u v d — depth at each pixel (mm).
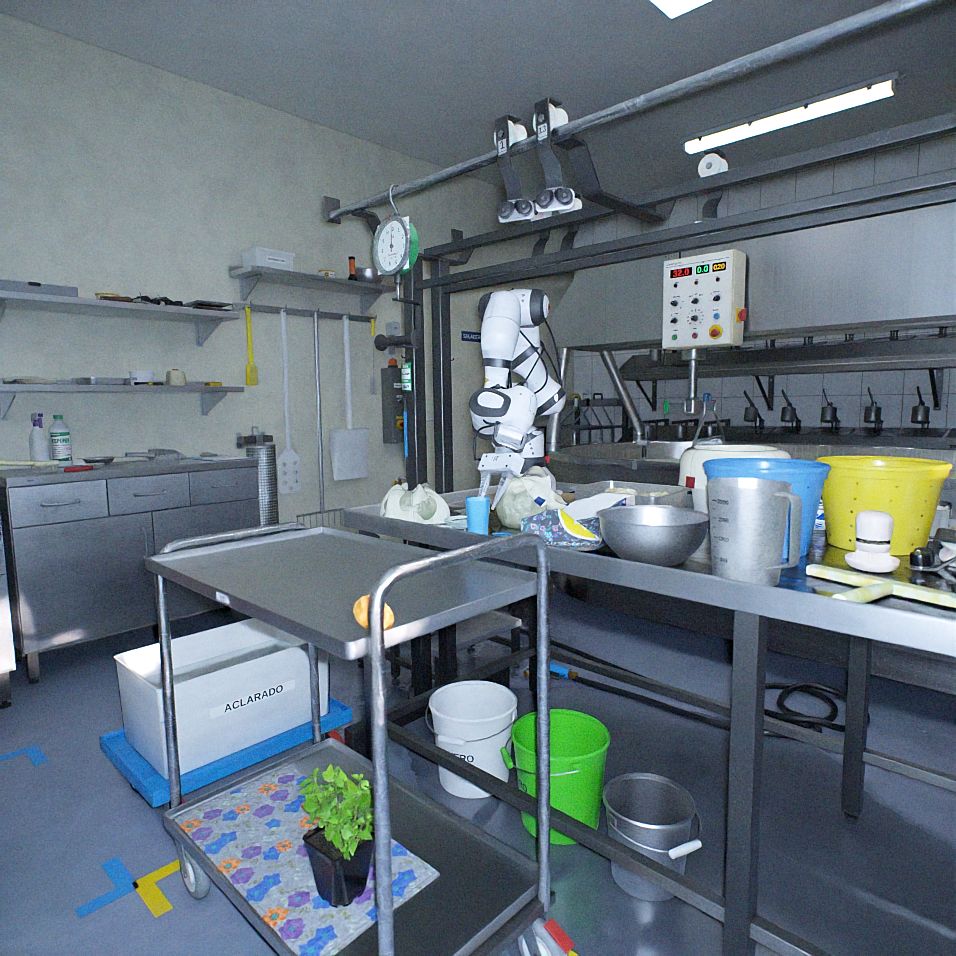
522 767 1754
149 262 3353
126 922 1496
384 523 1783
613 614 3580
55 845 1761
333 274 3961
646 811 1697
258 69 3345
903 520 1403
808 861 1662
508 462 1664
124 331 3290
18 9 2827
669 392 5458
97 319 3199
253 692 1938
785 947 1161
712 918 1484
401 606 1158
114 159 3204
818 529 1700
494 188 5164
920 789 1960
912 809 1866
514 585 1280
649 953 1392
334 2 2796
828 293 2934
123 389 3004
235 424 3748
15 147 2917
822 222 1401
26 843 1772
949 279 2628
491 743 1912
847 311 2888
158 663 2066
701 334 3178
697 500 1779
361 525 1858
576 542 1552
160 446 3456
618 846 1411
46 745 2280
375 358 4436
